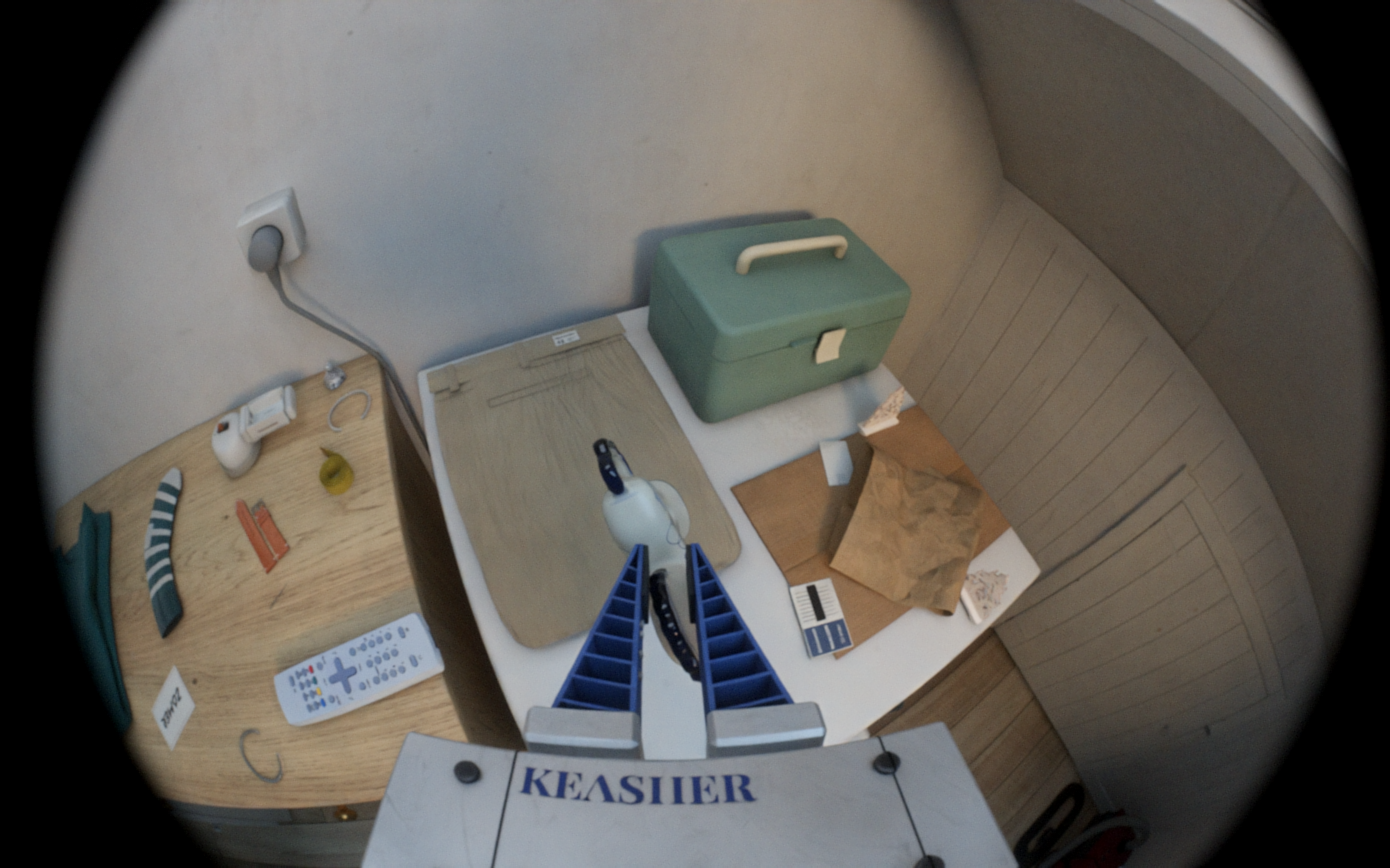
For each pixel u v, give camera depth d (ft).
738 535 1.617
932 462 1.950
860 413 2.075
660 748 1.187
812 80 1.832
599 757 0.318
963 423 4.226
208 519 1.132
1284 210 0.644
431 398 1.794
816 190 2.374
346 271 1.456
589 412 1.766
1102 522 3.027
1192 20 0.403
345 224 1.329
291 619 1.060
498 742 1.430
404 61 1.047
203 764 0.559
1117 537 2.862
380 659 1.032
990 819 0.211
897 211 2.804
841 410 2.069
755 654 0.439
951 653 1.459
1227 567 1.881
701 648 0.457
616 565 1.441
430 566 1.724
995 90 2.117
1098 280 2.622
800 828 0.235
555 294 2.105
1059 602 3.471
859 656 1.435
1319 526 0.948
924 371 4.499
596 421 1.746
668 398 1.973
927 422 2.084
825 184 2.369
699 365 1.774
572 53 1.331
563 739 0.313
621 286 2.266
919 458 1.953
